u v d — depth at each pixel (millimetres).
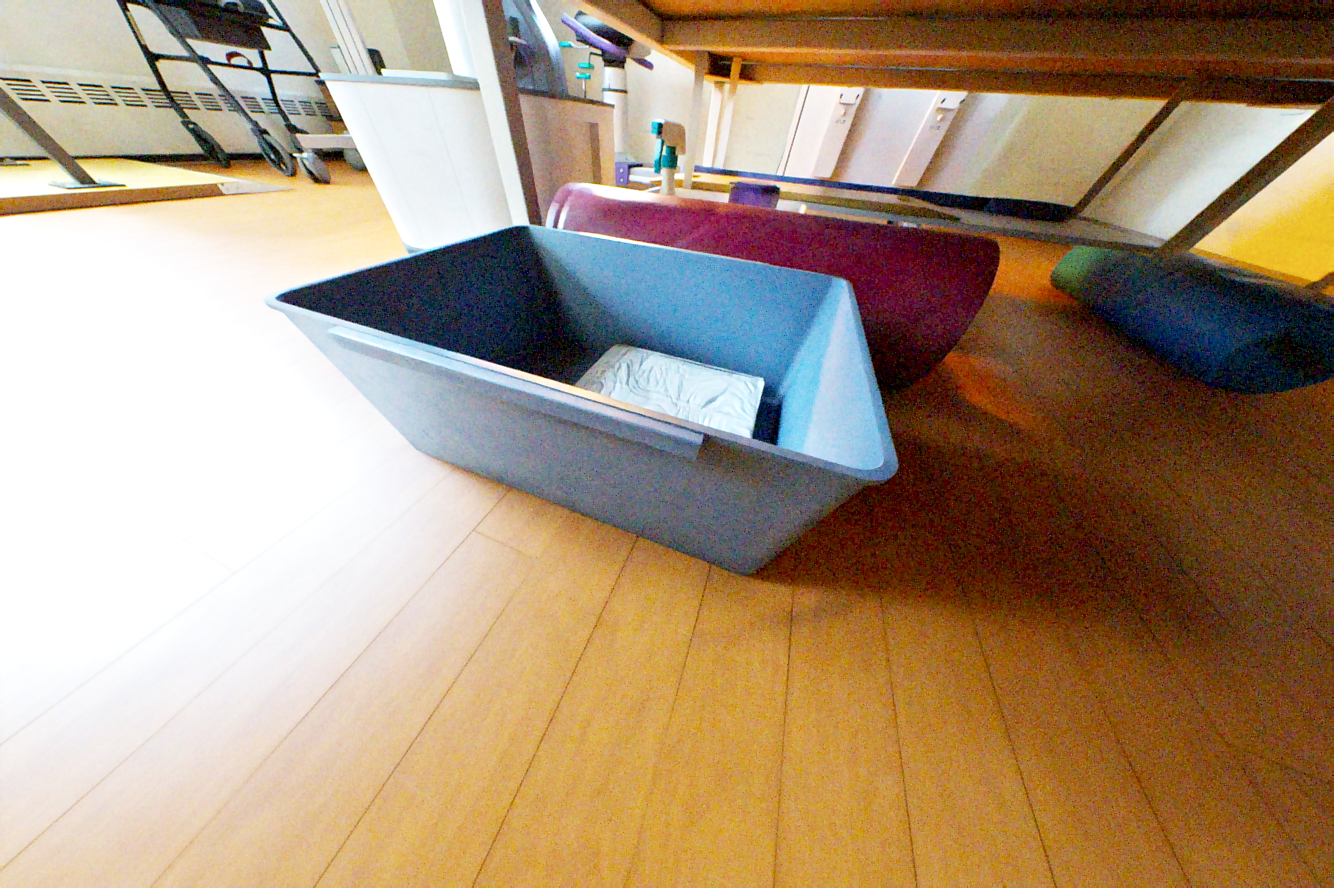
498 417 213
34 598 226
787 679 218
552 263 423
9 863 149
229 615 226
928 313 352
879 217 666
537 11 1517
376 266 268
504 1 1459
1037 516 330
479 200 538
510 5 1461
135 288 581
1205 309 562
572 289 438
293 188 1300
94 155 1346
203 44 1529
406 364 183
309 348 474
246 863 153
